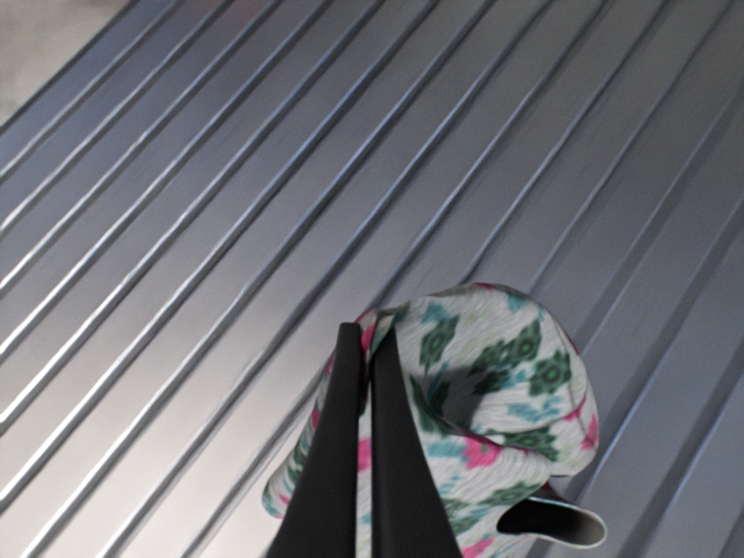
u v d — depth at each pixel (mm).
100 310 428
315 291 414
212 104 484
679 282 376
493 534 183
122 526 367
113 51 522
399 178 434
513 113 441
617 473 339
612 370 361
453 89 456
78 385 406
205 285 422
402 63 473
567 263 391
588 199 406
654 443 343
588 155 419
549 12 471
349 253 427
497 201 415
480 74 458
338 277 411
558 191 411
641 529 338
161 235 443
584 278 385
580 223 413
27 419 402
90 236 452
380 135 460
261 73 495
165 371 401
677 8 455
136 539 363
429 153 452
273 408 381
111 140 484
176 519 364
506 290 164
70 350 424
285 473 231
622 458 342
